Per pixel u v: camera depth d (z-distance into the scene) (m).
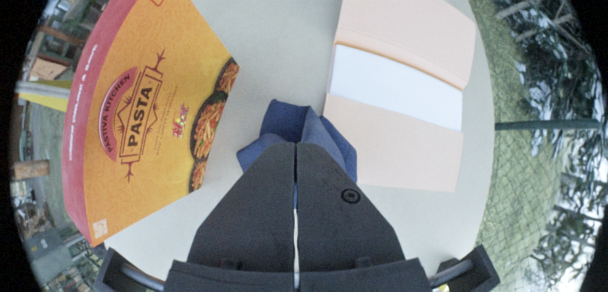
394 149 0.272
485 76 0.298
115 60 0.055
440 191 0.287
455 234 0.316
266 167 0.080
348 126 0.263
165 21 0.079
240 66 0.255
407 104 0.273
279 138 0.157
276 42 0.256
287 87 0.264
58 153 0.757
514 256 1.682
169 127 0.142
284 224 0.055
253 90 0.260
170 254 0.264
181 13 0.090
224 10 0.242
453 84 0.281
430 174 0.281
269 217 0.057
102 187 0.068
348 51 0.259
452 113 0.283
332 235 0.053
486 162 0.312
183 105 0.154
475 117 0.299
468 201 0.312
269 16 0.251
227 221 0.054
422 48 0.246
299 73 0.264
